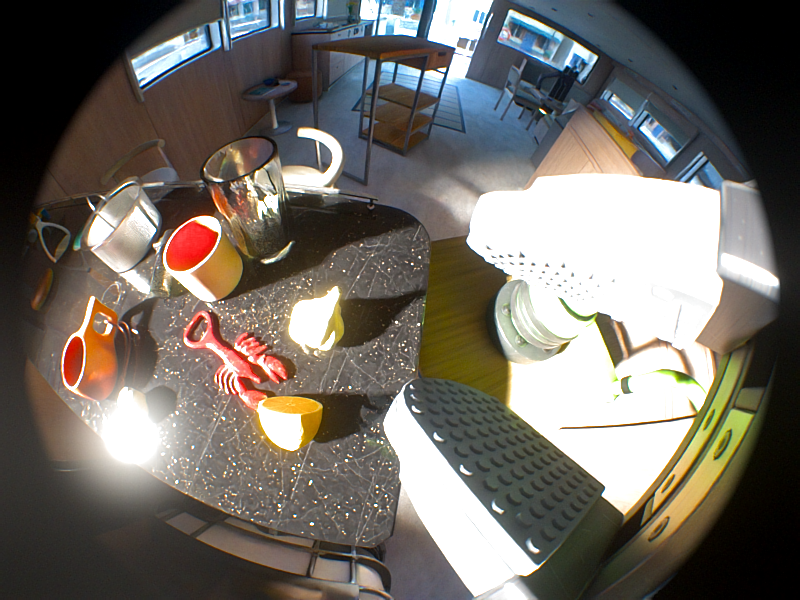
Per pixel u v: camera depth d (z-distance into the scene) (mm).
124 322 229
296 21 1465
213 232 256
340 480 228
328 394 261
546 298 353
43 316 172
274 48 1487
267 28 1241
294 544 638
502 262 55
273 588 356
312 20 1686
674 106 1187
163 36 395
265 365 251
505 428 53
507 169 2158
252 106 1741
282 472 220
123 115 540
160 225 293
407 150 1923
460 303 500
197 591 215
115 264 233
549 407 447
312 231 333
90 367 151
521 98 2313
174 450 198
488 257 59
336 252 326
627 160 798
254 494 203
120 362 213
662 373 230
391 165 1868
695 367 461
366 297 309
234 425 228
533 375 468
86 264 241
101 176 597
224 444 217
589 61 2747
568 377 479
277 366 253
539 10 1493
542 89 3093
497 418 57
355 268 322
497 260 55
